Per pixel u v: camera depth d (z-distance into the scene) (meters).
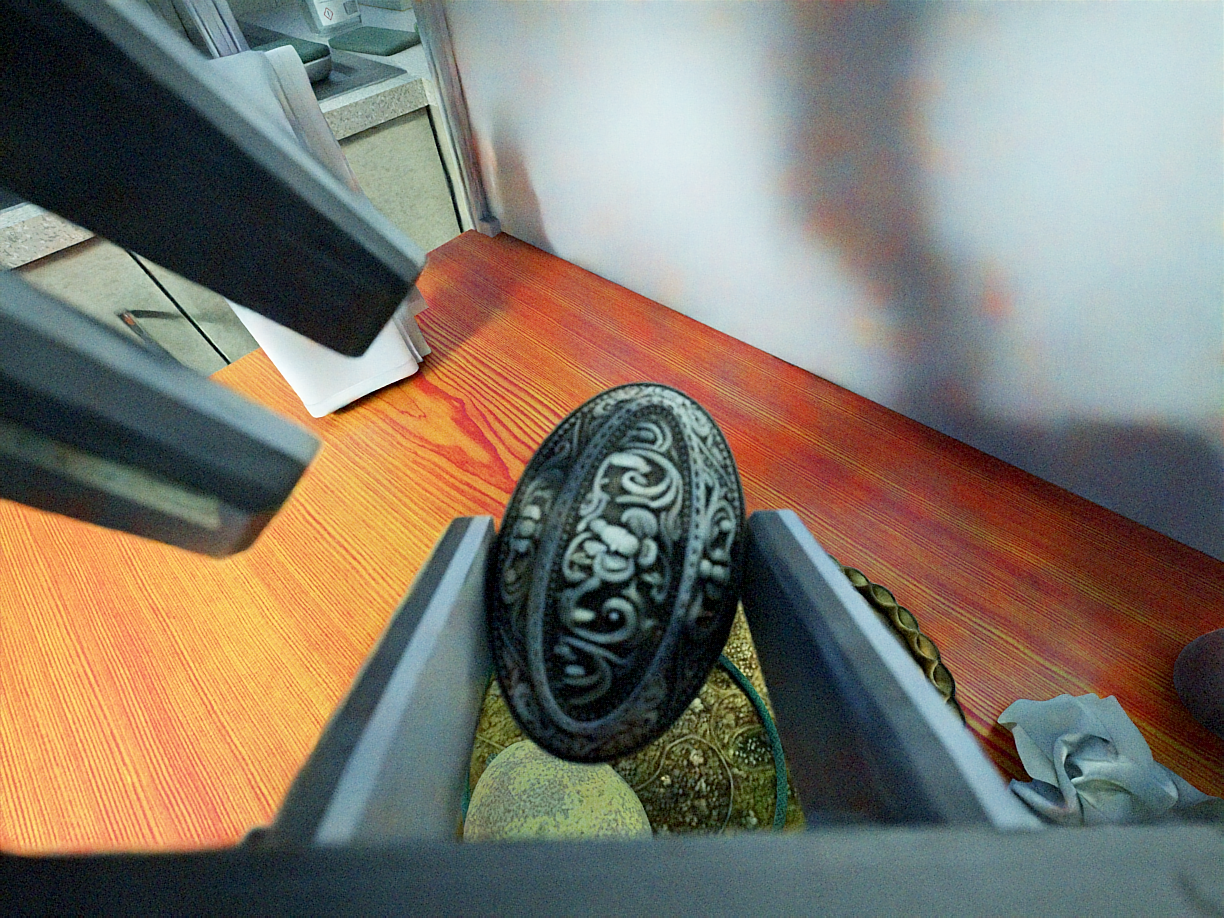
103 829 0.258
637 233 0.472
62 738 0.284
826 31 0.283
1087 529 0.347
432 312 0.515
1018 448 0.370
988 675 0.292
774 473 0.383
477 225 0.600
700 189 0.399
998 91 0.254
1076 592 0.321
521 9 0.397
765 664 0.082
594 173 0.458
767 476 0.381
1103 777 0.238
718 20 0.314
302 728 0.284
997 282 0.309
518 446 0.405
